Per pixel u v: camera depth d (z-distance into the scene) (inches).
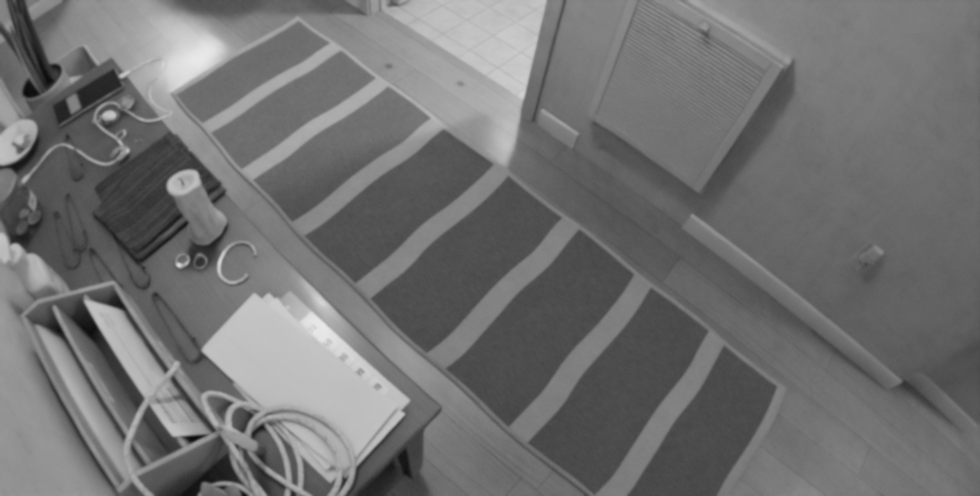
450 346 58.08
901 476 51.75
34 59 41.05
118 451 17.81
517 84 82.82
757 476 52.19
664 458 52.96
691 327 62.19
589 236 68.10
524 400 55.48
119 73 34.46
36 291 21.31
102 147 30.53
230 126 72.06
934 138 38.80
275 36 83.78
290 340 25.05
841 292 57.30
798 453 53.87
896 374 56.73
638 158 69.01
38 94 43.51
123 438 19.05
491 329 59.85
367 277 61.63
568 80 68.89
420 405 24.39
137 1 88.12
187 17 85.82
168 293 25.78
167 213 28.04
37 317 19.48
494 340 59.14
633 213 71.25
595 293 63.73
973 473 51.06
